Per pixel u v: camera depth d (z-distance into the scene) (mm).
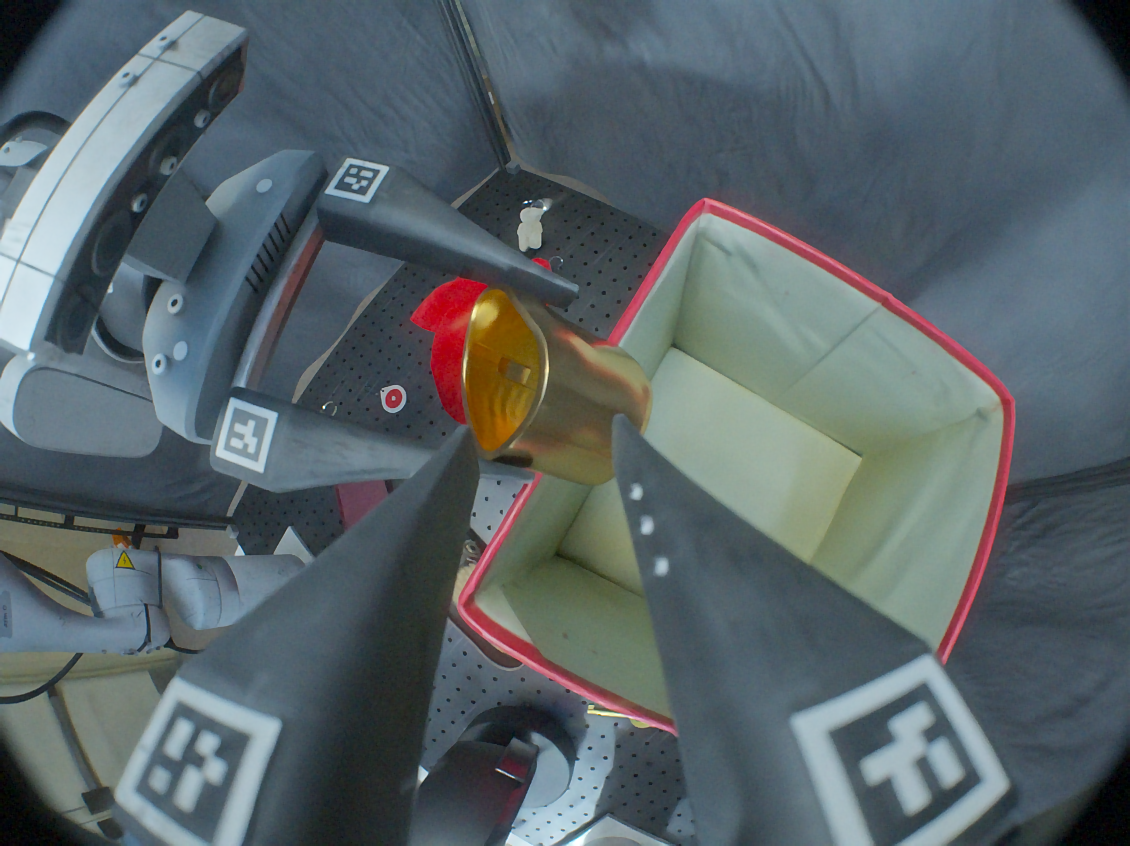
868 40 135
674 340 406
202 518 457
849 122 210
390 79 354
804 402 346
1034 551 232
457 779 212
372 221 109
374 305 577
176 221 60
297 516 506
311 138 330
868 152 222
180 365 72
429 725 403
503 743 349
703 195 435
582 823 338
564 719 389
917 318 172
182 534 1532
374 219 108
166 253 60
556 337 112
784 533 374
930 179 197
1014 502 316
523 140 547
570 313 518
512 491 470
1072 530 178
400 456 103
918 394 222
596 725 382
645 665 212
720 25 207
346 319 567
